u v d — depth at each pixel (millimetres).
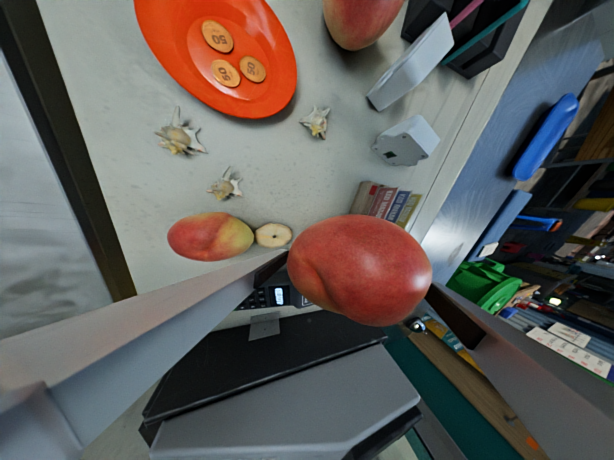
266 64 146
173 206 173
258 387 208
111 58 118
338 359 258
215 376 208
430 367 596
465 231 445
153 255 187
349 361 257
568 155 2304
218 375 210
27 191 159
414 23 164
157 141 146
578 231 4909
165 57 119
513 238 3049
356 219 67
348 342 284
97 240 206
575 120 1948
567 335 1809
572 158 2191
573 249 6038
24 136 144
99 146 135
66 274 199
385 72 189
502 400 508
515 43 235
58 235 181
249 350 248
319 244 60
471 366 611
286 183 206
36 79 144
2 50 124
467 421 452
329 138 200
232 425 172
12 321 201
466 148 297
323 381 224
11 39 128
